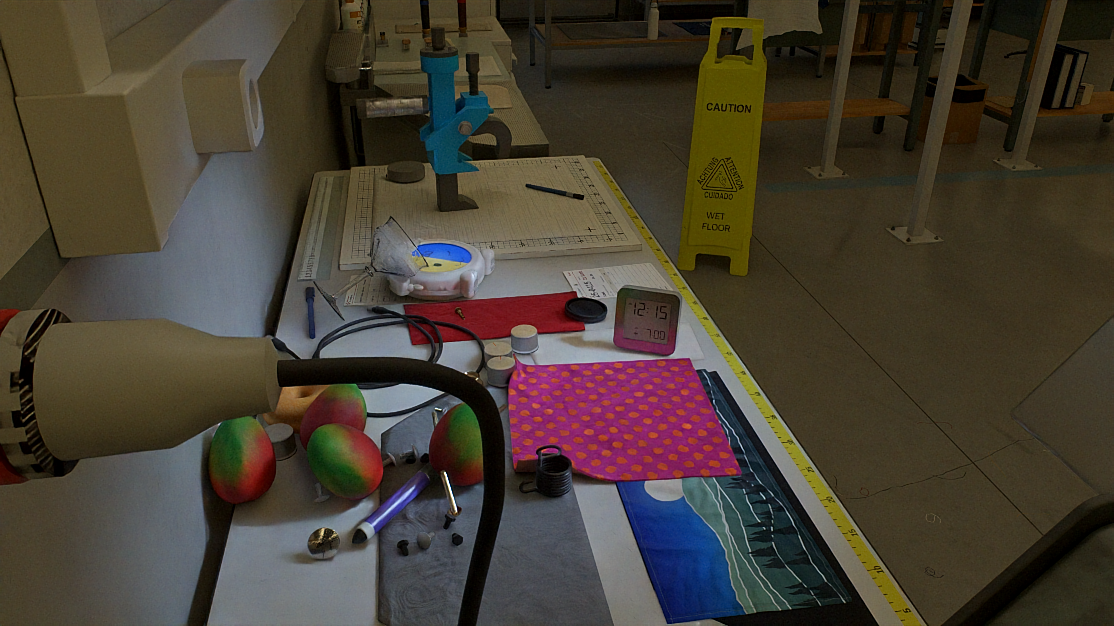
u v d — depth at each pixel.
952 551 2.086
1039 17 4.586
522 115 2.146
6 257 0.485
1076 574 0.248
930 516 2.197
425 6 3.042
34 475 0.325
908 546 2.101
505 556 0.814
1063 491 2.283
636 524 0.853
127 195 0.542
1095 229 3.891
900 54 7.368
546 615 0.750
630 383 1.079
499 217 1.554
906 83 6.419
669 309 1.123
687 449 0.956
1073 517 0.252
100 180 0.535
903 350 2.938
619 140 5.135
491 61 2.713
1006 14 4.901
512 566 0.802
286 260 1.500
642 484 0.908
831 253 3.661
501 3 8.432
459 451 0.870
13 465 0.316
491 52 2.846
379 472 0.877
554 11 8.547
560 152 4.928
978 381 2.763
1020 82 4.765
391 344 1.174
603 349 1.159
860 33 6.770
